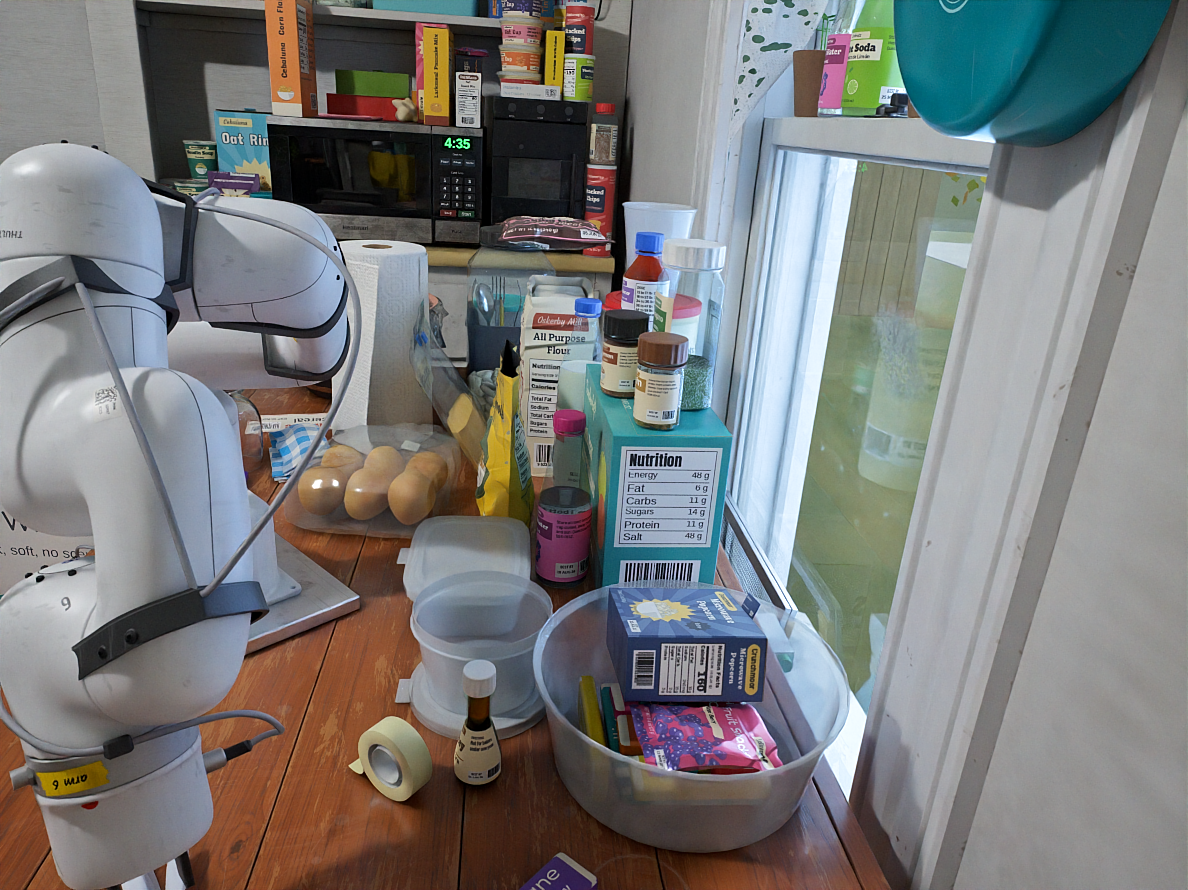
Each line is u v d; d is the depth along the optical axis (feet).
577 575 2.834
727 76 3.906
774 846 1.875
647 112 6.365
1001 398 1.687
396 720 1.927
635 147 6.925
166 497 1.223
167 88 8.110
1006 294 1.658
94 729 1.293
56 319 1.304
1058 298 1.493
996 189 1.688
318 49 8.104
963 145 2.217
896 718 2.068
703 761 1.785
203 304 1.691
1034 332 1.564
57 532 1.364
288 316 1.785
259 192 7.428
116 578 1.206
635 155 6.915
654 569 2.704
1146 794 1.349
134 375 1.293
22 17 7.786
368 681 2.329
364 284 3.575
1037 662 1.629
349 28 7.989
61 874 1.352
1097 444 1.478
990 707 1.720
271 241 1.681
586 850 1.835
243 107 8.231
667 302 2.625
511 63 6.778
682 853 1.842
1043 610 1.614
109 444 1.226
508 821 1.898
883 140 2.691
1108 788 1.433
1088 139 1.429
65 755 1.268
